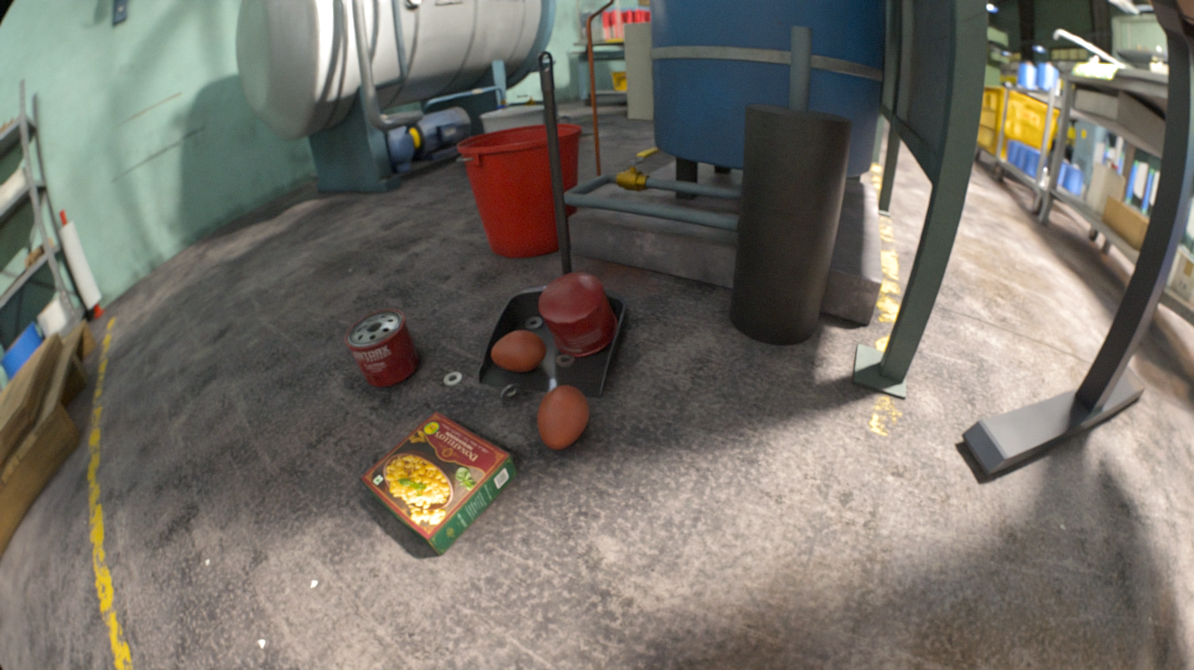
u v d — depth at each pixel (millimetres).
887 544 353
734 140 701
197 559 325
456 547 391
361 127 1485
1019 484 364
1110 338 334
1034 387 492
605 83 4969
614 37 3253
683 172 888
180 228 1606
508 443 506
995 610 255
